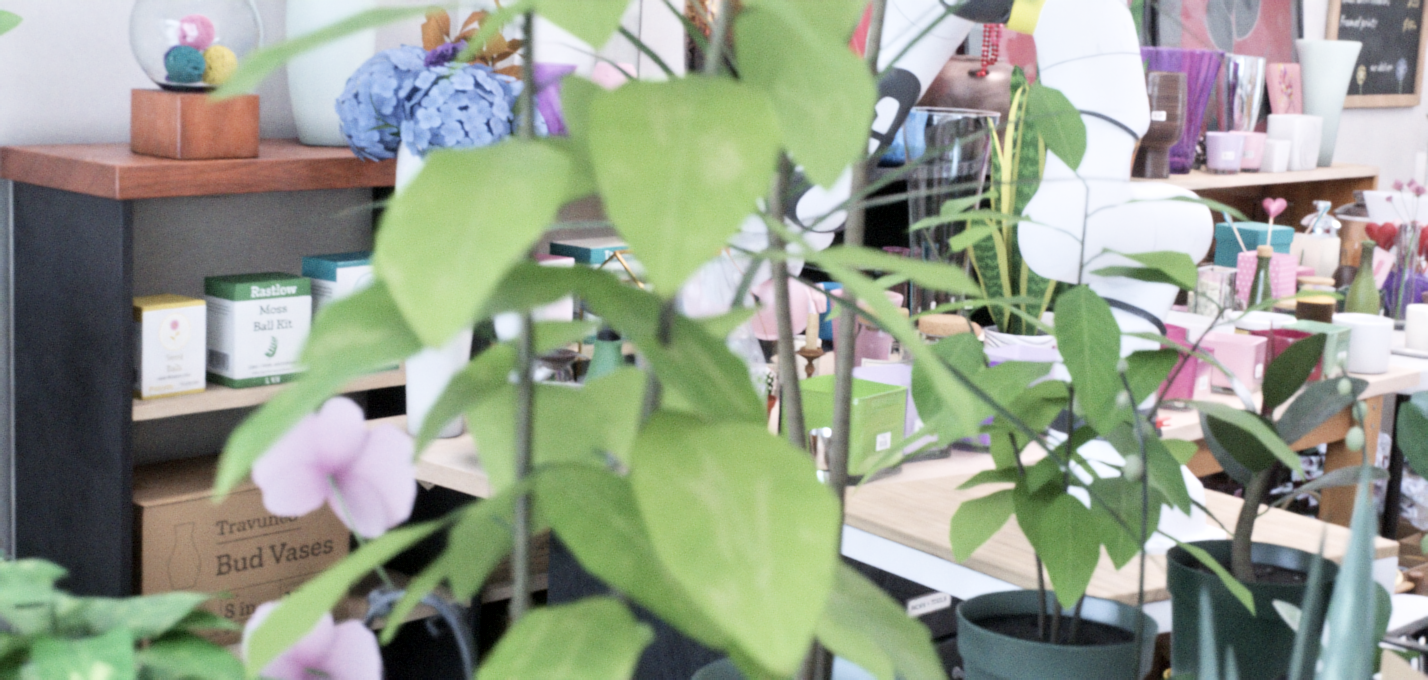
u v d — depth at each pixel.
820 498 0.741
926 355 0.800
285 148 3.000
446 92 2.728
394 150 2.898
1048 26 2.393
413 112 2.735
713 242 0.683
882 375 2.964
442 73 2.733
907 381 2.968
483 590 3.265
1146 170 4.491
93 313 2.756
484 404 0.911
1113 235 2.322
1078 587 1.536
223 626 1.002
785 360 1.361
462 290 0.714
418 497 3.300
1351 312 4.096
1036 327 3.268
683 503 0.741
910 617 0.862
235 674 0.979
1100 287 2.443
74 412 2.809
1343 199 5.209
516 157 0.786
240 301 2.882
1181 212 2.396
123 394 2.734
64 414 2.826
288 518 2.990
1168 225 2.377
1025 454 2.956
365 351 0.720
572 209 3.621
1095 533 1.562
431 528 0.859
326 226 3.250
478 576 0.884
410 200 0.761
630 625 0.787
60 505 2.854
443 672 3.300
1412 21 5.842
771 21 0.808
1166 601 2.206
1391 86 5.810
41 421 2.866
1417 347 4.005
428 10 0.830
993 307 3.276
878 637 0.838
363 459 1.189
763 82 0.826
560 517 0.783
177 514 2.854
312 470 1.193
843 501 1.435
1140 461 1.374
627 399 0.959
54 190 2.790
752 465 0.761
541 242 3.581
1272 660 1.821
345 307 0.741
